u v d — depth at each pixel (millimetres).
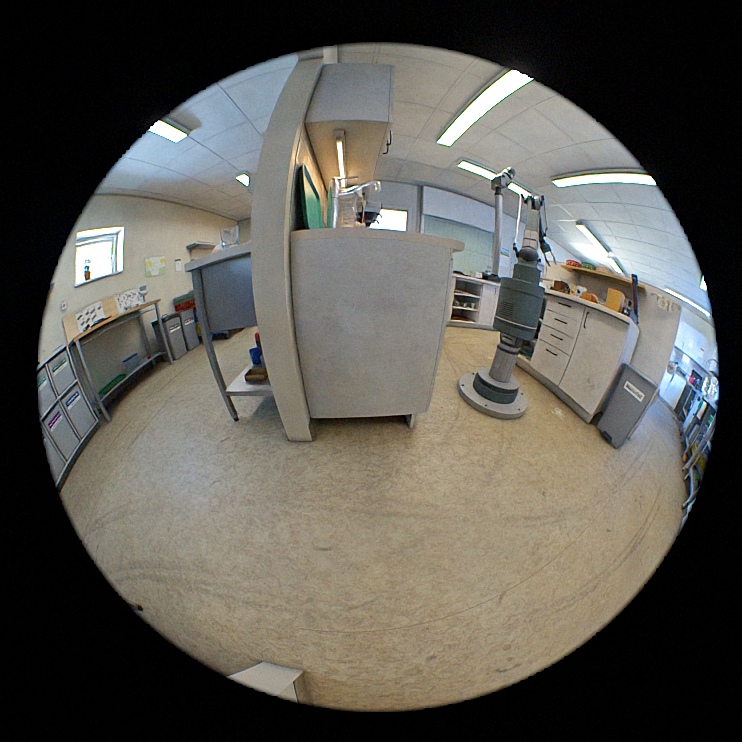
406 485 687
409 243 547
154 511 295
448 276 620
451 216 2390
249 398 1123
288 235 474
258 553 371
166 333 1437
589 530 290
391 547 462
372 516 566
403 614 246
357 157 517
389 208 2364
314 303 619
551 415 1036
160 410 849
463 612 220
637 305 438
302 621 193
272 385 693
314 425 945
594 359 821
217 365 754
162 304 1515
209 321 653
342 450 836
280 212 392
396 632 187
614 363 638
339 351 724
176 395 1039
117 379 767
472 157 1044
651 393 338
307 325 656
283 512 536
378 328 696
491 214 2330
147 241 798
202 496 483
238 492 560
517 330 895
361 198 942
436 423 1017
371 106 188
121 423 574
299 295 596
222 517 442
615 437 634
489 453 811
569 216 1293
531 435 890
